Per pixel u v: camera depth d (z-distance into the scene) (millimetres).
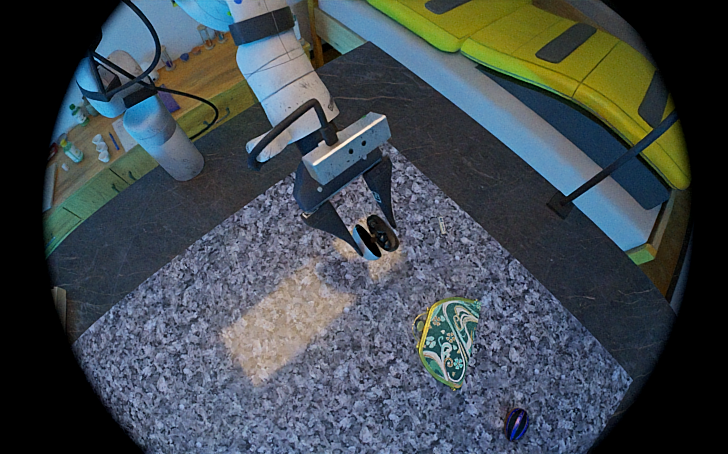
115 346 518
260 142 234
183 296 572
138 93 448
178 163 624
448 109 821
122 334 530
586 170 1008
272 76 270
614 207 954
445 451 486
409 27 1219
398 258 632
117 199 653
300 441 482
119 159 1097
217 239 627
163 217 642
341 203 678
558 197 709
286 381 523
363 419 504
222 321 559
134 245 611
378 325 574
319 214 343
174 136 574
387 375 537
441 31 1138
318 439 485
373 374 537
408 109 812
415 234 657
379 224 405
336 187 344
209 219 647
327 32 1572
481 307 598
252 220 649
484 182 727
